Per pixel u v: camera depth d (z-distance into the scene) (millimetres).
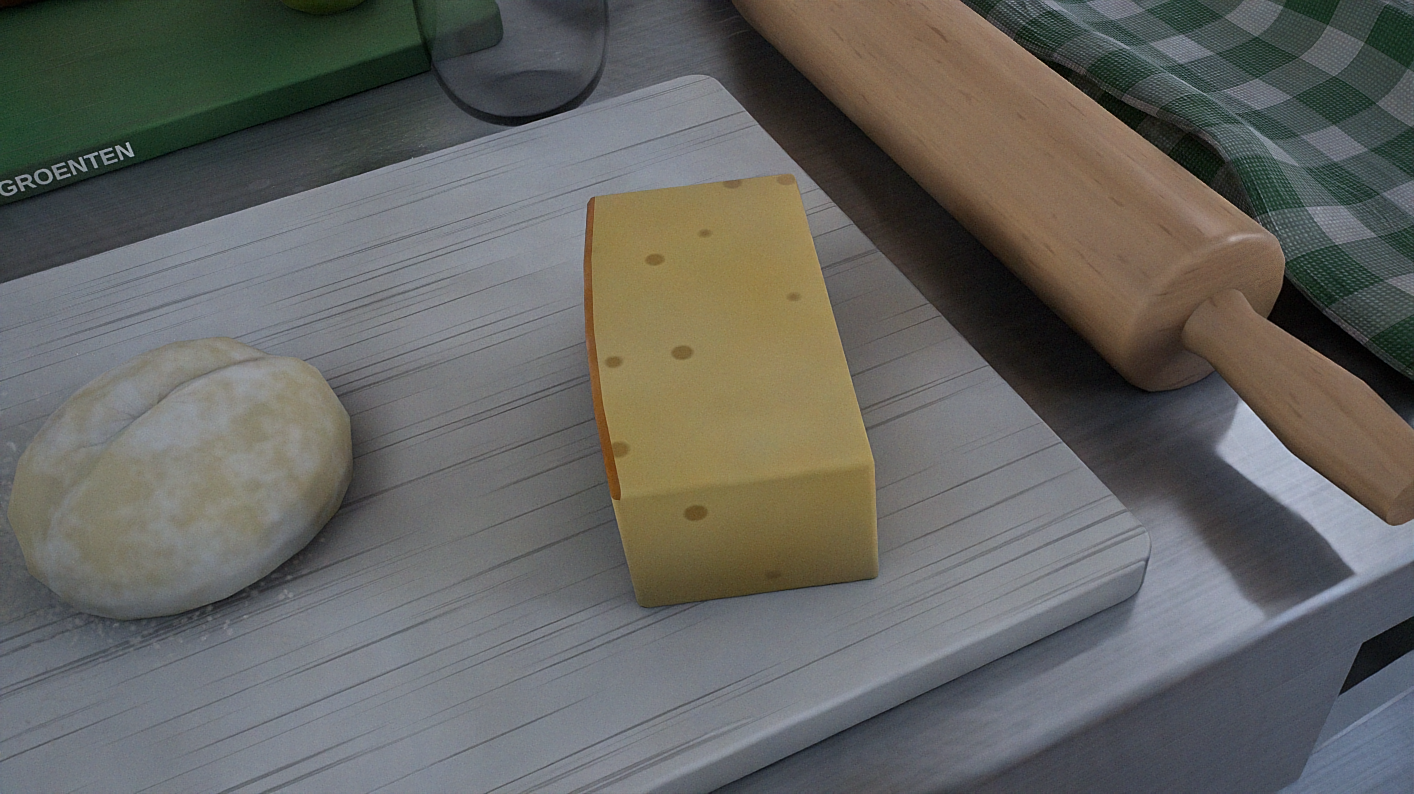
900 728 357
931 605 366
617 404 360
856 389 428
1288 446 385
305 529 384
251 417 383
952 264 494
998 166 453
